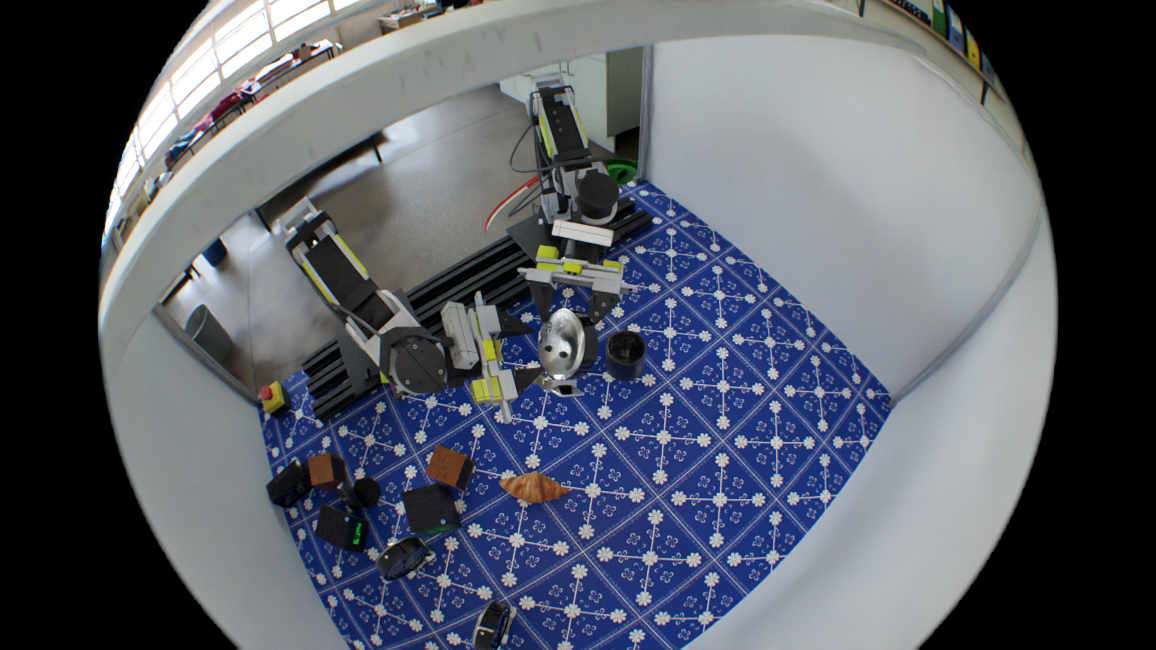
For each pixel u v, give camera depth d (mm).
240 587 308
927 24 602
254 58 3660
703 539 644
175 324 513
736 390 827
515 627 553
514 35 72
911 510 312
